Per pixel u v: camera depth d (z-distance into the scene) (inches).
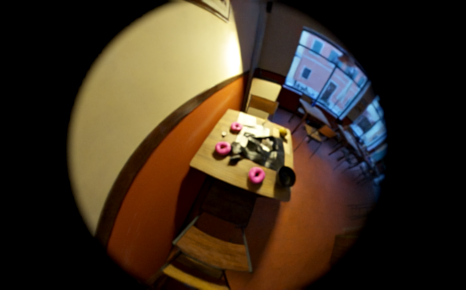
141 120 7.18
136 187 8.27
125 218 5.78
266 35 36.50
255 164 21.24
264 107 39.54
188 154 20.70
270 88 39.86
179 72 8.71
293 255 20.81
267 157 22.27
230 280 15.25
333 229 22.75
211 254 9.08
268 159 22.06
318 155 60.26
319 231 25.77
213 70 15.23
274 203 40.27
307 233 27.29
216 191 27.45
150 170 10.62
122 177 5.78
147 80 5.56
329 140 76.10
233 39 13.47
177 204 21.80
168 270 5.04
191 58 8.77
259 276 15.89
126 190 6.30
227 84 24.22
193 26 4.63
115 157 5.02
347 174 47.90
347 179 44.49
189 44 6.68
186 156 20.10
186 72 9.76
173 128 13.04
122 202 5.80
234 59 20.57
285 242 26.85
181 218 27.10
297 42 29.69
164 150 12.67
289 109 93.32
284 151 23.74
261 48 50.05
